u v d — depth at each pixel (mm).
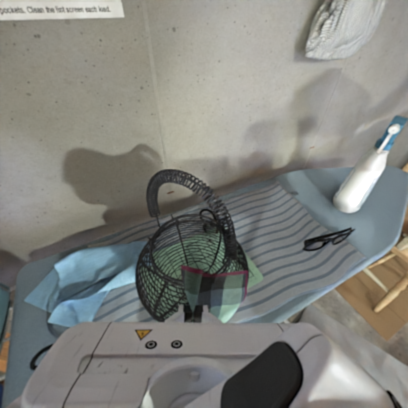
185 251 519
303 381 61
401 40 719
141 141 517
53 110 400
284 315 422
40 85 369
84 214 570
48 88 377
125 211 629
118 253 505
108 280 460
